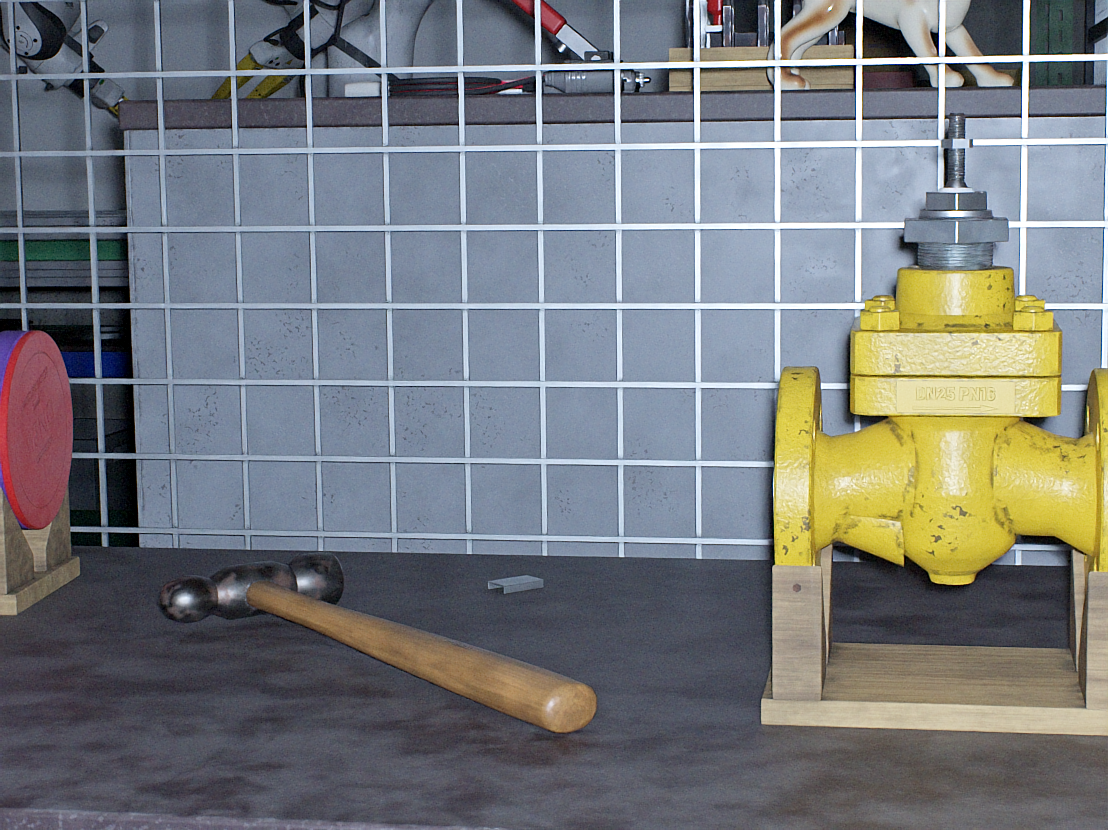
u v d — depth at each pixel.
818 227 1.344
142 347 1.484
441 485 1.461
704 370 1.421
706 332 1.417
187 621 1.168
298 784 0.885
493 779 0.889
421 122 1.431
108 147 4.093
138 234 1.474
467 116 1.425
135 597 1.255
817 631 0.957
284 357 1.468
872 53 4.316
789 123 1.391
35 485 1.243
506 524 1.457
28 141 4.112
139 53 4.062
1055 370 0.937
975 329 0.953
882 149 1.383
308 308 1.460
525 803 0.856
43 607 1.231
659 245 1.415
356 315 1.455
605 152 1.413
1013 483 0.963
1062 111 1.362
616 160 1.363
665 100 1.402
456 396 1.451
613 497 1.442
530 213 1.427
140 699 1.024
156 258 1.474
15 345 1.223
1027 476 0.963
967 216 0.963
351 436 1.467
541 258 1.379
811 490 0.955
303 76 2.672
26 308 1.442
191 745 0.945
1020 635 1.132
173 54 4.054
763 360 1.413
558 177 1.420
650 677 1.054
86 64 1.413
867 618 1.176
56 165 4.111
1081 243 1.370
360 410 1.463
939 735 0.945
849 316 1.400
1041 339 0.935
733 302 1.412
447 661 1.011
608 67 1.353
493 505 1.456
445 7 3.977
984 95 1.368
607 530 1.445
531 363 1.439
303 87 2.664
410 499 1.466
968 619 1.171
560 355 1.436
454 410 1.452
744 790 0.869
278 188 1.453
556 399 1.440
